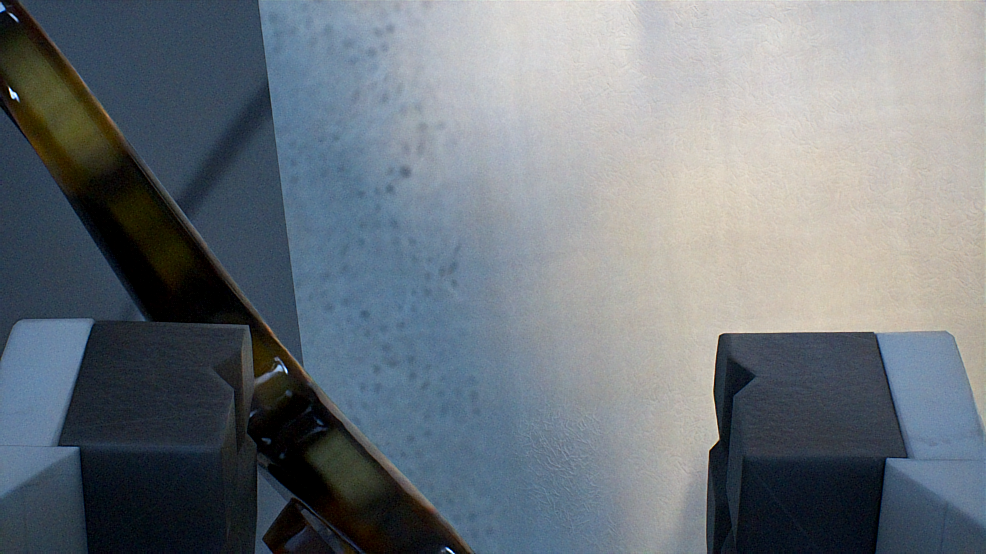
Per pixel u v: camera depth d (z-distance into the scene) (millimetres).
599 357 247
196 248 162
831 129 236
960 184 232
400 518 144
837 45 235
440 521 143
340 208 256
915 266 235
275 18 256
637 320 245
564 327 248
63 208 269
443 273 252
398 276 254
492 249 250
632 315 245
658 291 244
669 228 243
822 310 238
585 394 248
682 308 243
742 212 240
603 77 244
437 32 250
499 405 251
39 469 134
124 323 150
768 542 140
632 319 245
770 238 240
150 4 262
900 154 234
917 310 235
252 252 261
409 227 253
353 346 257
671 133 242
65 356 145
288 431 159
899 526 136
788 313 240
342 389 258
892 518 137
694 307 243
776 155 239
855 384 144
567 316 248
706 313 243
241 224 261
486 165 249
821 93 236
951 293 233
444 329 253
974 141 231
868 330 237
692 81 241
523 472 251
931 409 141
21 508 133
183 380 143
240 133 260
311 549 169
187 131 262
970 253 232
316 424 158
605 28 244
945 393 143
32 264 271
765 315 240
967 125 231
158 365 145
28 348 146
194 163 262
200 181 262
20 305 272
